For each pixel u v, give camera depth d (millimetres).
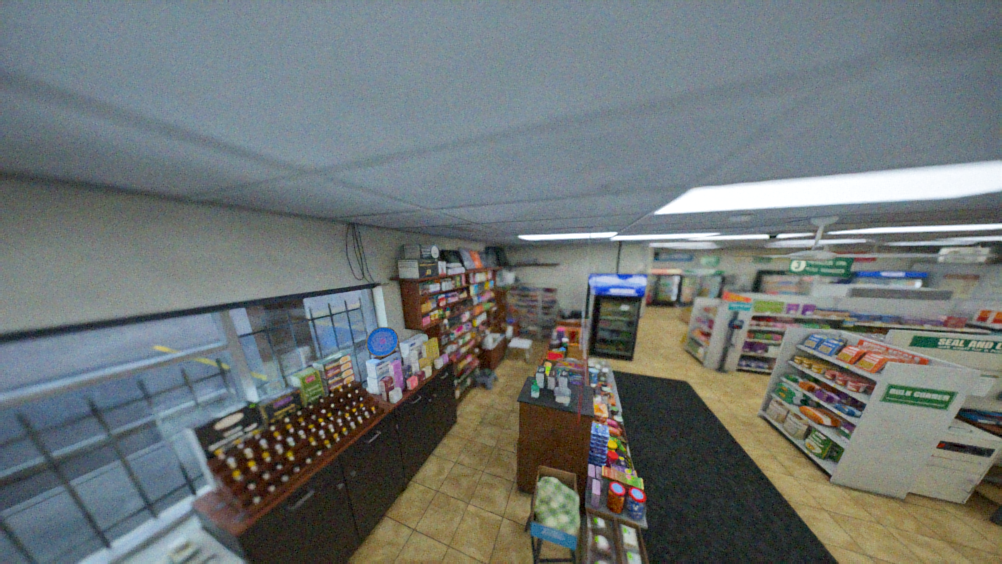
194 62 309
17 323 733
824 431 2178
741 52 301
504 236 3031
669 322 7010
